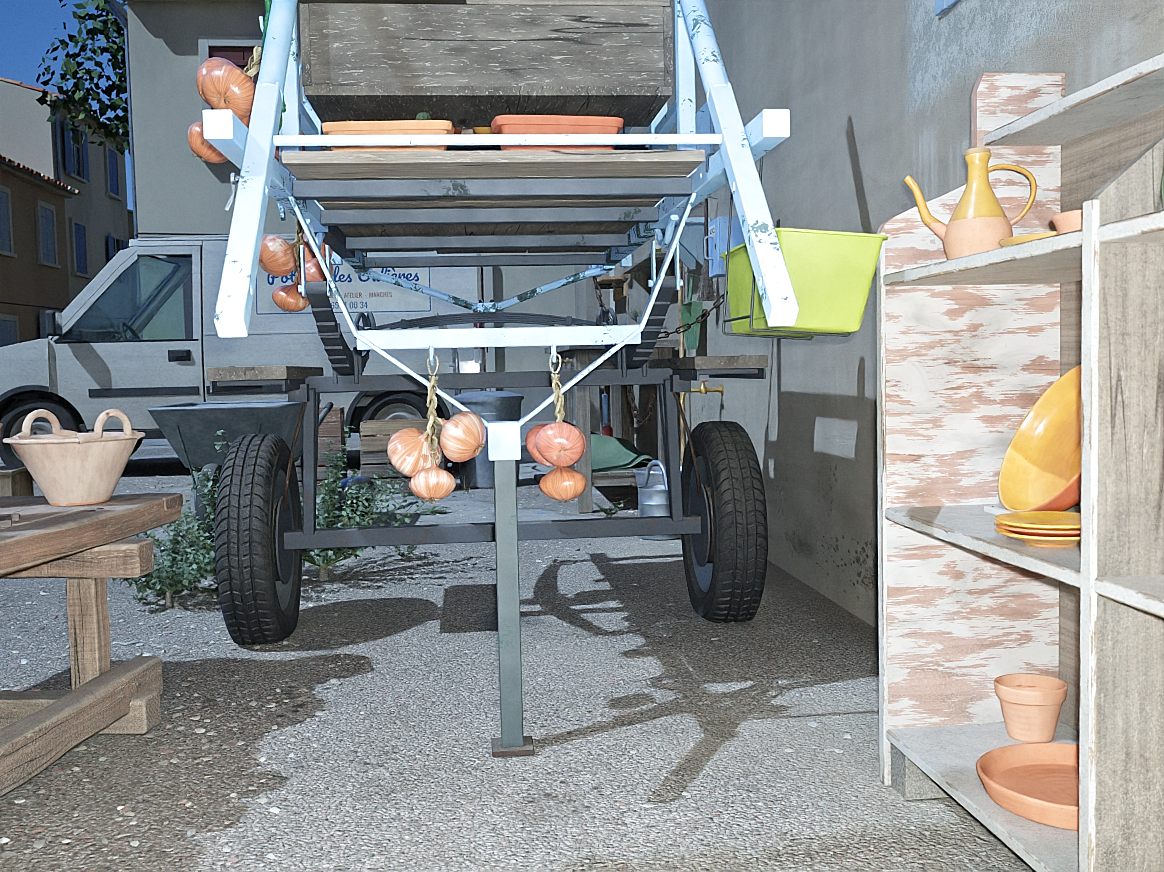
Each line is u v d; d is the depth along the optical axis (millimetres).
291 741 2206
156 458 10043
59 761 2120
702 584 3268
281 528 3046
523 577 3885
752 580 2974
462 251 3472
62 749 2001
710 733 2193
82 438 2283
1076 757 1669
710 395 5008
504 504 2068
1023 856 1415
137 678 2288
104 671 2284
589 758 2069
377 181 2081
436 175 2078
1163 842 1265
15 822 1831
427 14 2235
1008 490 1793
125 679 2244
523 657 2806
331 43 2219
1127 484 1234
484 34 2248
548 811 1826
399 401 8263
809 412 3546
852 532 3174
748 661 2720
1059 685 1826
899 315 1844
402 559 4319
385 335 2082
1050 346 1874
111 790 1965
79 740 2059
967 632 1890
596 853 1665
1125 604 1182
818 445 3463
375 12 2224
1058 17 1999
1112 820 1257
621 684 2547
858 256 1719
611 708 2368
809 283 1721
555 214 2495
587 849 1679
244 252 1471
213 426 4581
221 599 2842
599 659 2766
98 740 2239
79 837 1765
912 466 1863
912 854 1636
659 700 2420
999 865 1593
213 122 1545
